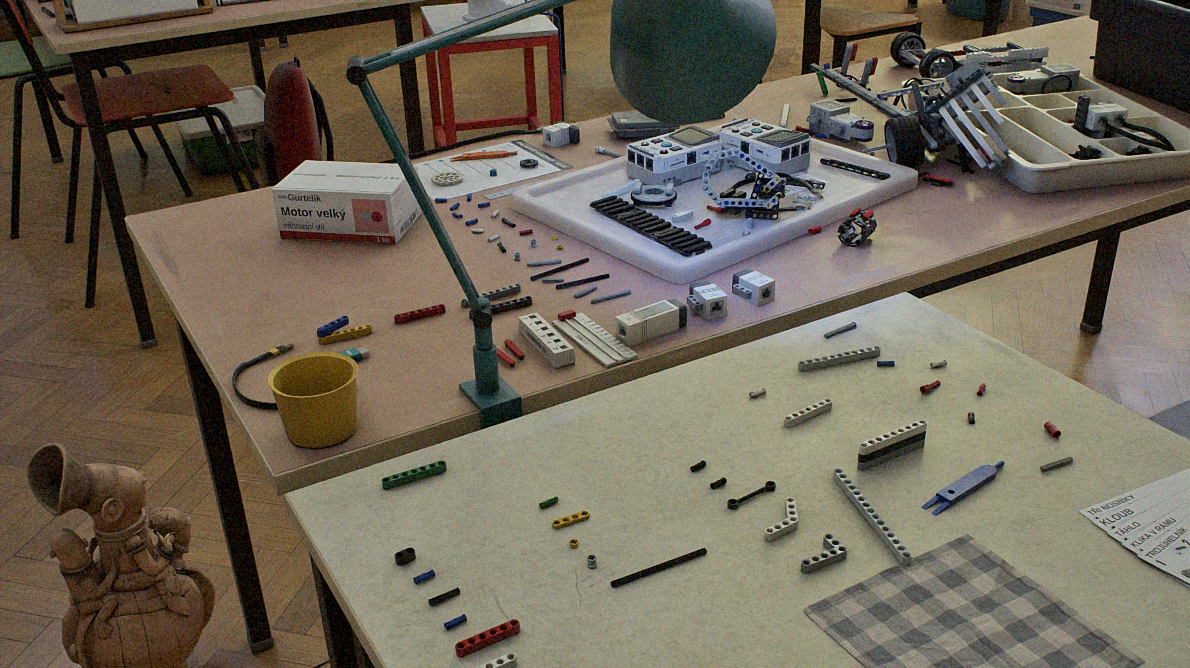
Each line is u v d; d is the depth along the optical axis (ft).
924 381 3.510
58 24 8.069
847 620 2.606
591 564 2.791
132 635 5.296
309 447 3.284
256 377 3.656
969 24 16.699
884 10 17.604
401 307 4.056
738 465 3.154
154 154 12.774
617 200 4.695
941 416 3.337
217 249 4.551
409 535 2.929
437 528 2.951
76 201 10.529
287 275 4.318
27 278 10.003
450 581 2.769
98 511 5.147
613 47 3.314
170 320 9.217
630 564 2.804
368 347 3.807
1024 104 5.450
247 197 5.036
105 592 5.234
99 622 5.250
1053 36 6.973
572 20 17.657
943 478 3.072
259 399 3.537
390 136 3.060
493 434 3.326
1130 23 5.820
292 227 4.589
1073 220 4.542
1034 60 6.248
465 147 5.526
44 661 5.898
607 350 3.713
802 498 3.014
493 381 3.471
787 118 5.760
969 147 4.872
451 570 2.805
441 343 3.816
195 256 4.498
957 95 4.972
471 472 3.163
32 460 5.040
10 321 9.288
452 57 15.978
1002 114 5.380
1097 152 4.863
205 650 5.932
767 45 3.286
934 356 3.641
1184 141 5.061
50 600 6.308
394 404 3.488
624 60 3.265
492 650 2.562
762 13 3.272
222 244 4.593
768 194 4.565
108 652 5.295
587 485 3.094
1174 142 5.125
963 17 17.071
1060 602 2.633
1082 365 8.166
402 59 2.969
